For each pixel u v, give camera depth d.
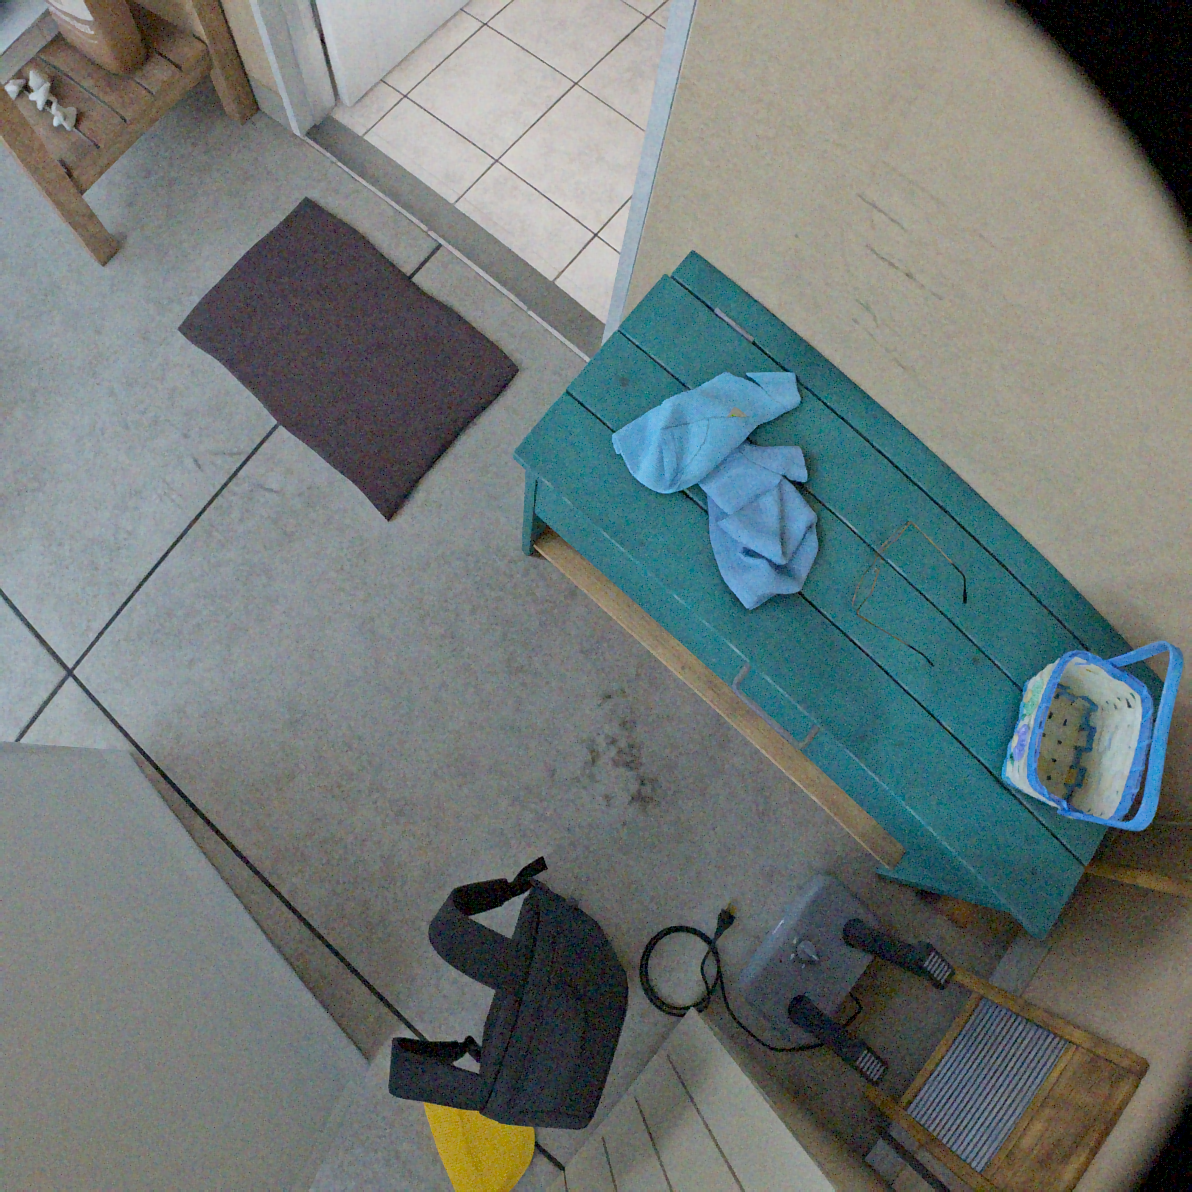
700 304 0.994
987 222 0.654
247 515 1.449
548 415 0.973
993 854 0.886
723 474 0.944
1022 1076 1.030
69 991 0.770
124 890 1.025
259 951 1.259
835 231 0.807
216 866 1.356
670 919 1.334
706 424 0.936
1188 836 1.062
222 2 1.304
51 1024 0.709
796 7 0.618
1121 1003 0.987
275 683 1.402
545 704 1.391
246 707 1.396
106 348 1.507
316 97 1.511
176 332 1.509
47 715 1.399
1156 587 0.815
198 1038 0.920
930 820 0.894
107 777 1.228
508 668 1.401
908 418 0.953
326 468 1.461
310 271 1.517
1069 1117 0.908
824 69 0.653
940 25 0.530
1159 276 0.544
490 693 1.395
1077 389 0.714
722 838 1.353
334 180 1.557
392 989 1.322
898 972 1.313
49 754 1.106
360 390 1.477
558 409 0.974
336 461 1.451
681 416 0.938
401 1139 1.284
